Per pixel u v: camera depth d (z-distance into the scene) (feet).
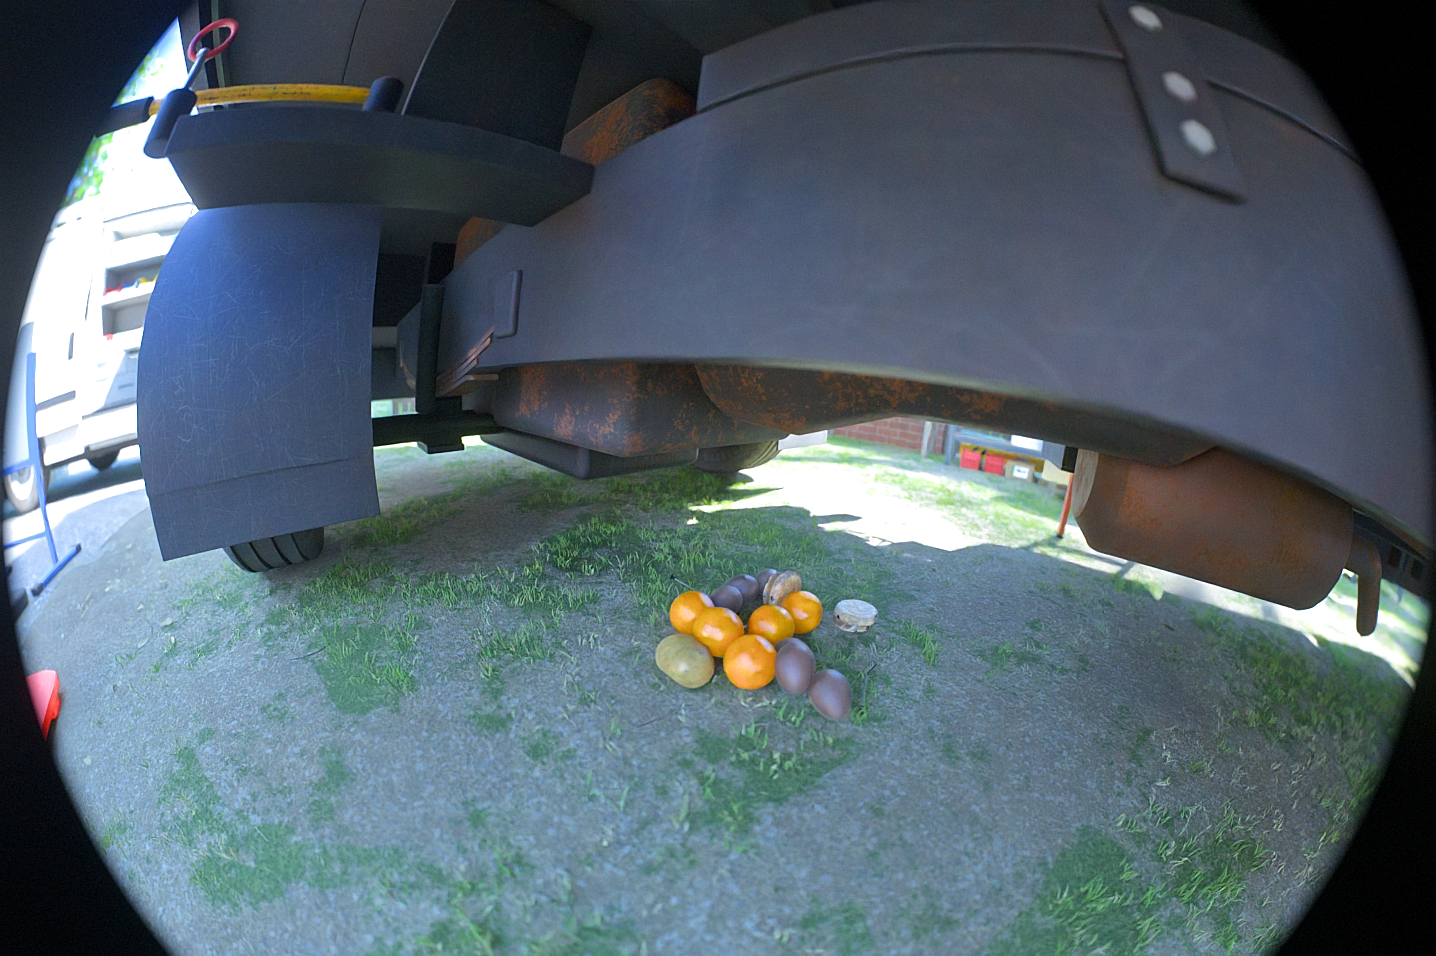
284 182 0.524
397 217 2.944
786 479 6.471
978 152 0.512
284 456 1.237
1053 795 1.011
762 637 1.870
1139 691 1.446
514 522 3.656
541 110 1.109
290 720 0.927
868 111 0.615
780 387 1.939
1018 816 0.971
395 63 0.888
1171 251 0.328
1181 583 2.811
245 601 1.448
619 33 1.169
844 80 0.619
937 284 0.641
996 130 0.471
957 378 0.686
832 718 1.583
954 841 0.943
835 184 0.714
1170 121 0.196
